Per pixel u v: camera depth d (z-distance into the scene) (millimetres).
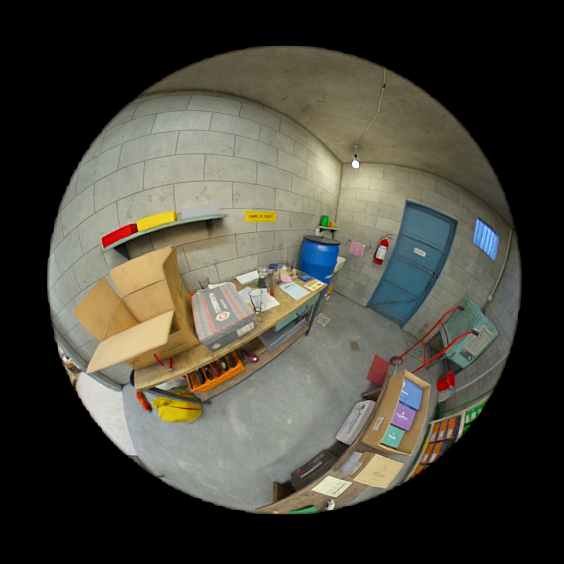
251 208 780
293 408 634
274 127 437
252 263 1035
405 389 298
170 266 316
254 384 821
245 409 587
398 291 1354
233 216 719
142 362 183
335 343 1265
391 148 390
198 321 389
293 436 388
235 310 473
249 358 875
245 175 604
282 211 990
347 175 1240
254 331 525
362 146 605
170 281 295
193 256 642
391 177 779
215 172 466
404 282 1243
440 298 707
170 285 288
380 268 1455
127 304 271
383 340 1201
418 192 589
